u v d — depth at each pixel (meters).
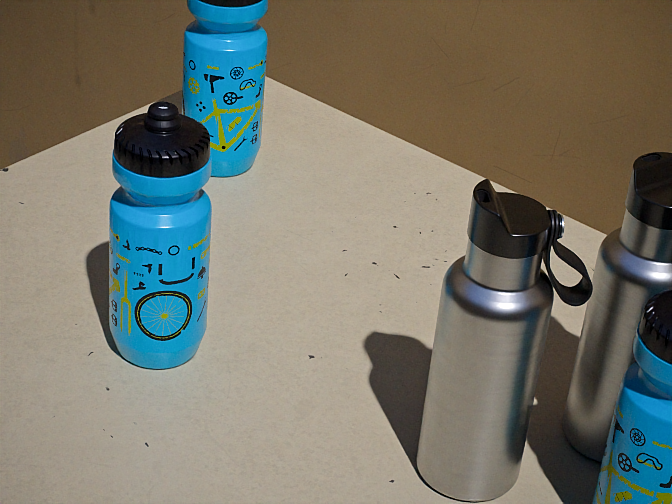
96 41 1.967
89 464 1.050
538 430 1.121
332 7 1.681
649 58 1.445
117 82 1.971
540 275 0.984
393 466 1.075
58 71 2.043
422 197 1.384
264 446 1.081
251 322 1.203
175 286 1.096
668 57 1.432
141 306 1.103
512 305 0.961
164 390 1.124
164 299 1.099
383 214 1.354
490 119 1.599
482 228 0.946
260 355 1.169
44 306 1.197
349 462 1.074
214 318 1.203
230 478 1.050
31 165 1.374
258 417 1.107
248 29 1.316
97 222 1.304
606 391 1.060
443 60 1.609
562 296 0.987
